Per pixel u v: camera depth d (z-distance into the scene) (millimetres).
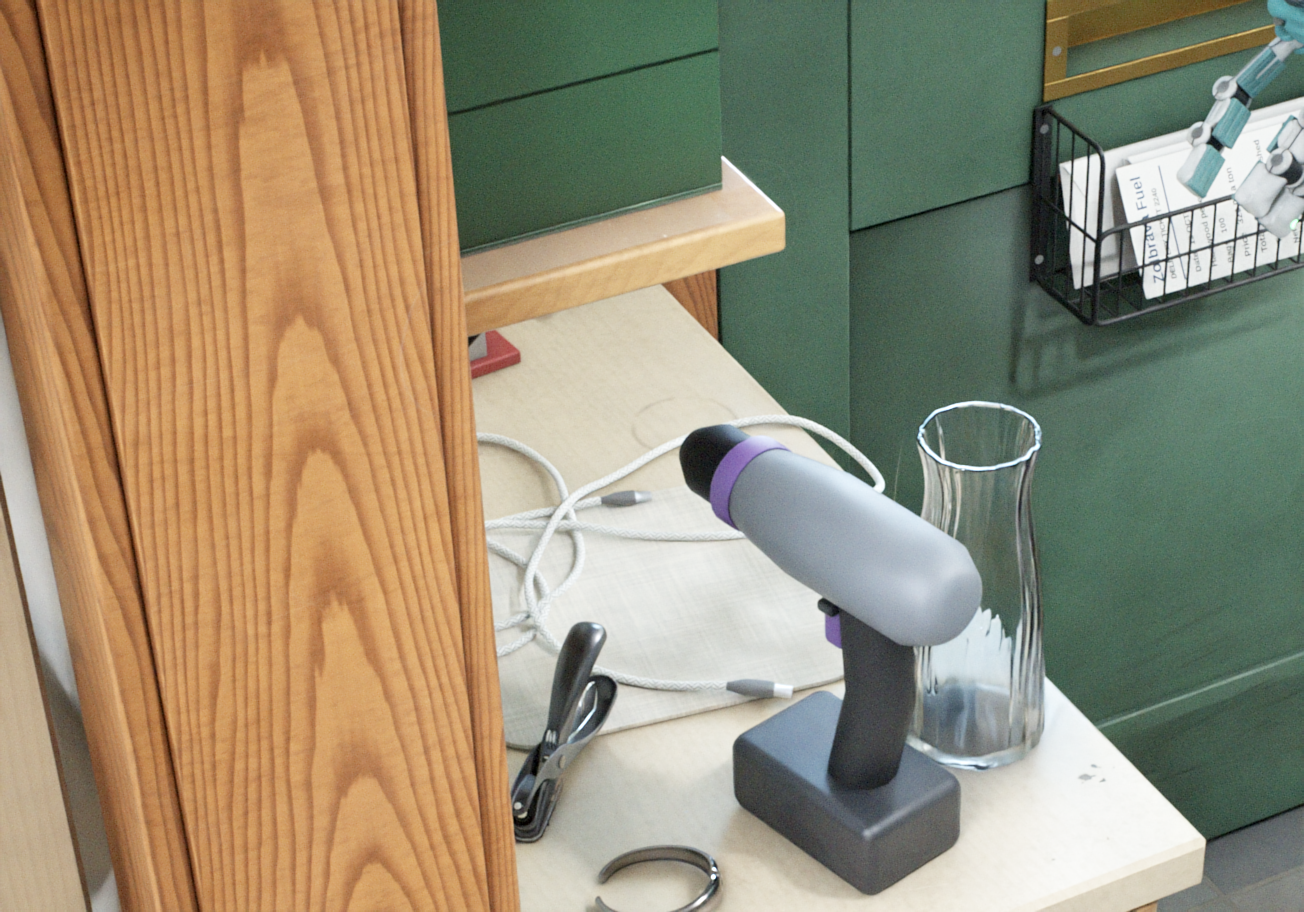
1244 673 2903
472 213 1263
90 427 1083
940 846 1649
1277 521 2817
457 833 1267
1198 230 2474
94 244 1038
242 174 1051
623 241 1284
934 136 2362
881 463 2532
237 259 1068
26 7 986
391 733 1220
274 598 1156
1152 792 1703
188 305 1069
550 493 1939
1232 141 1703
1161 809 1691
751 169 2292
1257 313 2656
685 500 1925
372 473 1147
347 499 1147
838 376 2446
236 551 1135
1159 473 2704
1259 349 2681
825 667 1788
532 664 1790
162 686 1155
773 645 1805
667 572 1864
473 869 1283
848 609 1537
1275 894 2961
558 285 1267
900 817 1614
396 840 1253
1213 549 2794
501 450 1978
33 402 1119
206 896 1219
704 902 1609
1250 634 2886
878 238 2400
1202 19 2477
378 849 1251
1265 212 1657
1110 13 2444
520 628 1818
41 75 1002
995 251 2468
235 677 1167
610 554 1879
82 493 1096
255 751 1191
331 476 1138
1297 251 2515
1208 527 2775
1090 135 2440
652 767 1720
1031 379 2565
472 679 1234
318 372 1110
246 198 1057
